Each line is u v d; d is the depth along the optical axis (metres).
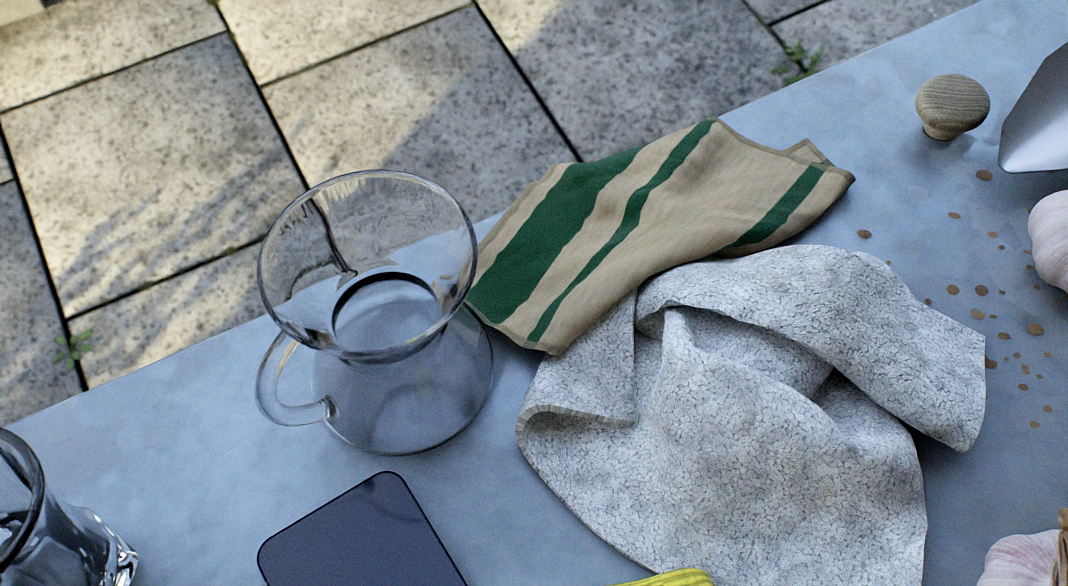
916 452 0.465
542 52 1.809
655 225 0.533
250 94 1.798
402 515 0.474
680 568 0.452
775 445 0.447
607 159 0.583
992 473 0.478
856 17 1.805
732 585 0.453
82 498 0.497
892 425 0.470
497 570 0.468
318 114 1.768
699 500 0.455
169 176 1.718
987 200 0.552
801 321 0.468
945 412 0.468
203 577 0.475
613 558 0.468
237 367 0.527
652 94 1.748
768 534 0.458
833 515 0.456
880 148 0.572
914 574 0.444
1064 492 0.473
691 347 0.458
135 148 1.752
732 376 0.449
